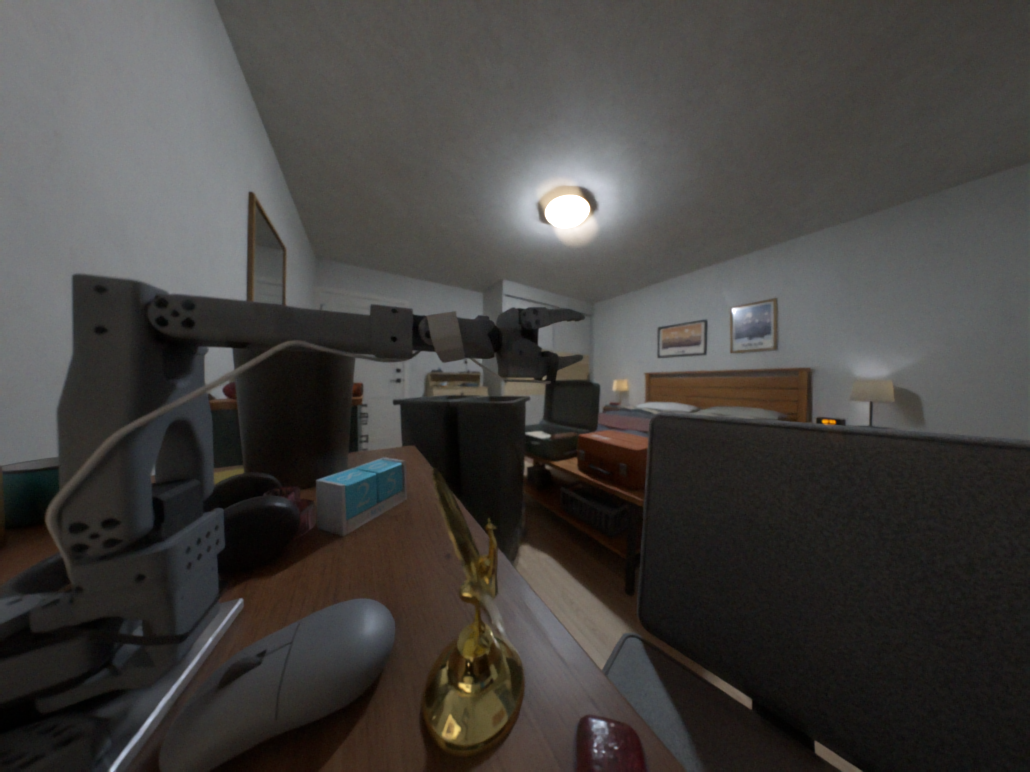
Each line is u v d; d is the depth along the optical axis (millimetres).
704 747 298
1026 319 1440
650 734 133
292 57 1026
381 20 921
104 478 111
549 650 179
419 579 246
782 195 1784
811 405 2241
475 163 1584
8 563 245
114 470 112
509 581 246
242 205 1117
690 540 410
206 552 149
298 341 142
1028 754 206
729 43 973
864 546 286
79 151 466
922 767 242
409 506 397
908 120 1228
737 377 2688
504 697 143
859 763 275
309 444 446
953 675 236
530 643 185
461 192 1838
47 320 423
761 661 335
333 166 1587
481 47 1006
